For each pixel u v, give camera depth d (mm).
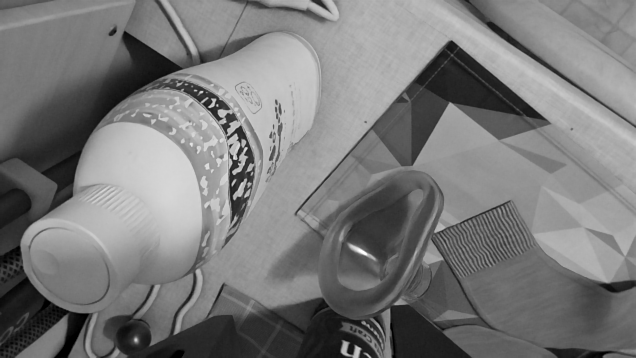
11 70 283
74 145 413
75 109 379
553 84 342
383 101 368
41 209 336
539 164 358
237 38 373
